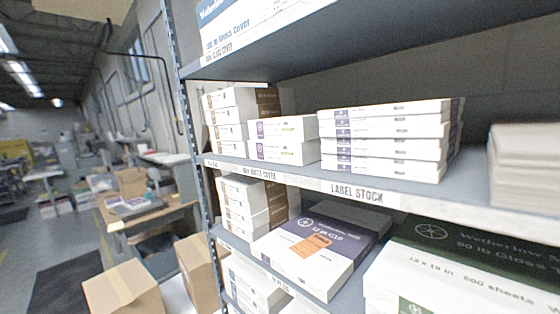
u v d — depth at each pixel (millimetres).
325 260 607
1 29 2690
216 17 672
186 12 1606
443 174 372
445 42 626
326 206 943
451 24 491
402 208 321
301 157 513
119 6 1213
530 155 225
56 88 7844
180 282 1579
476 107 611
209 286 1258
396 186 340
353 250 637
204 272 1227
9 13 2920
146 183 2338
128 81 3609
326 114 441
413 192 311
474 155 470
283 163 564
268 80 1034
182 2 1613
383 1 349
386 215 818
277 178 509
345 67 851
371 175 404
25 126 10189
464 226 527
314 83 968
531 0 402
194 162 843
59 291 2258
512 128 373
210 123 798
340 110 416
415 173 349
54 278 2472
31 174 4234
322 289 511
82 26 3472
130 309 1013
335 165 453
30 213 4701
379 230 726
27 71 4495
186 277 1316
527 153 225
